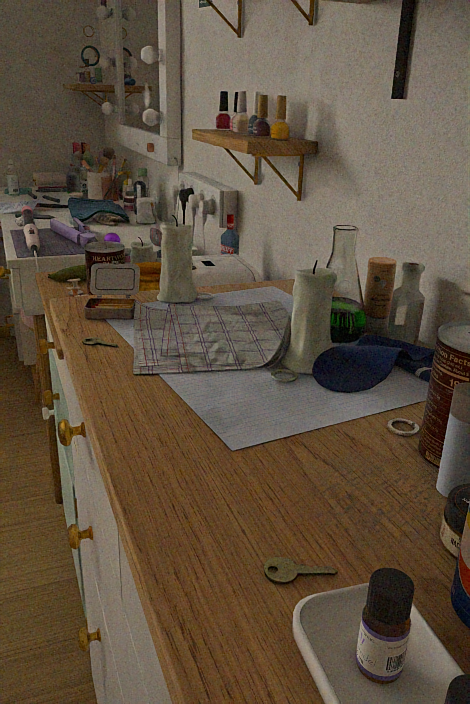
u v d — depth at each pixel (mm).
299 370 701
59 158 2860
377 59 863
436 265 797
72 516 1286
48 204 2126
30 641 1401
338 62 957
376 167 895
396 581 320
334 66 969
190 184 1589
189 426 590
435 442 526
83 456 843
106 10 2197
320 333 693
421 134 795
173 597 391
